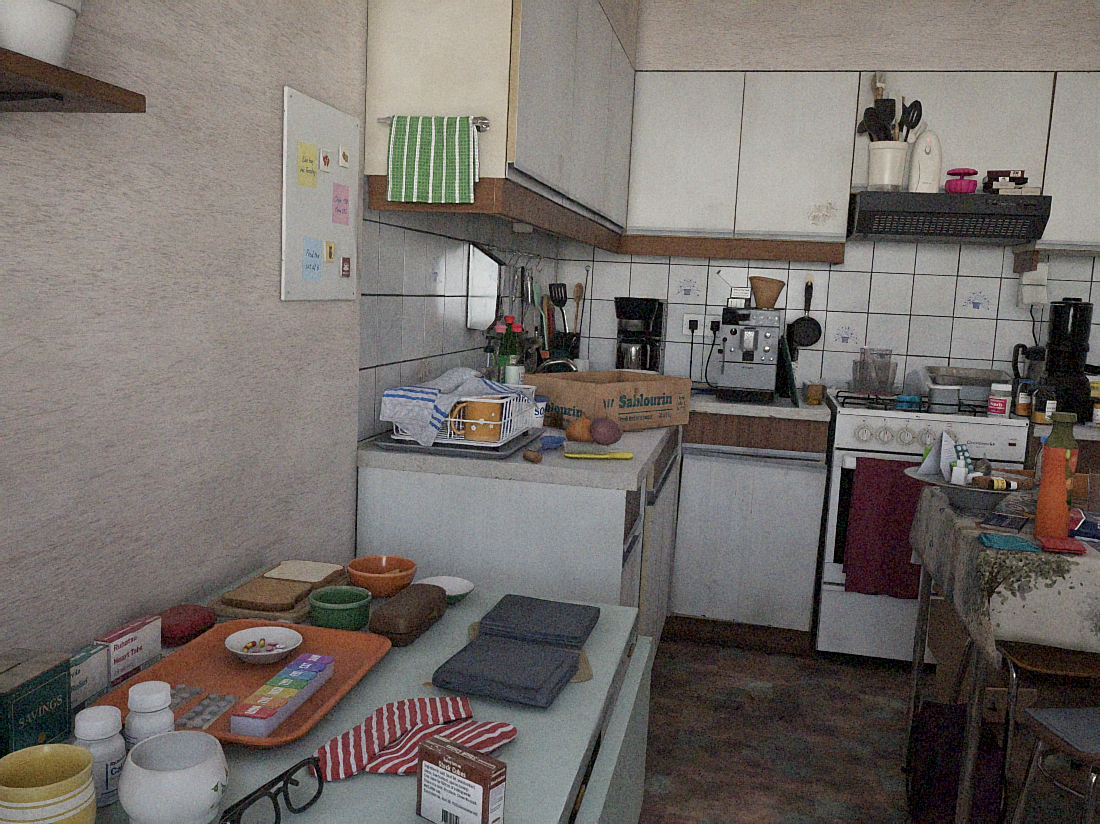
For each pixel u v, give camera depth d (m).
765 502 3.335
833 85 3.381
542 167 2.157
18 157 1.062
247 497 1.611
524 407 2.431
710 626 3.475
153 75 1.284
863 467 3.163
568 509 1.971
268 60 1.575
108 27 1.190
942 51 3.296
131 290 1.271
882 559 3.185
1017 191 3.152
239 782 0.957
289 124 1.641
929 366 3.546
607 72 2.926
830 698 3.052
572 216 2.668
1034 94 3.252
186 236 1.385
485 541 2.017
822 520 3.479
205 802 0.854
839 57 3.366
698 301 3.876
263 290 1.613
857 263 3.733
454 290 2.642
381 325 2.140
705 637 3.483
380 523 2.062
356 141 1.916
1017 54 3.249
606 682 1.246
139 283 1.287
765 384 3.409
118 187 1.231
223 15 1.437
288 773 0.903
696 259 3.859
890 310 3.727
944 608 3.072
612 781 1.069
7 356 1.067
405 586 1.528
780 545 3.340
